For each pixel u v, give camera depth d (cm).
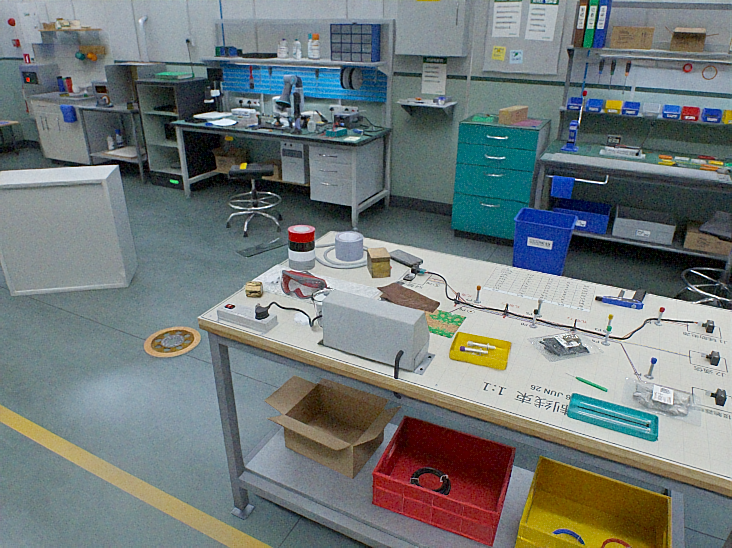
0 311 328.8
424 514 165.8
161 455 221.5
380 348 135.2
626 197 413.4
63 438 229.5
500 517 169.1
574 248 422.5
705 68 349.2
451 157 466.9
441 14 408.4
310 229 185.8
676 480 108.8
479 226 424.6
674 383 130.4
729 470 104.6
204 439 230.4
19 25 657.8
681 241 380.1
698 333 151.3
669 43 356.0
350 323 136.5
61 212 331.9
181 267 388.1
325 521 171.7
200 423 239.5
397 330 130.4
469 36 420.2
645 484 207.7
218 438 231.0
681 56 337.9
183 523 191.4
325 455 186.3
